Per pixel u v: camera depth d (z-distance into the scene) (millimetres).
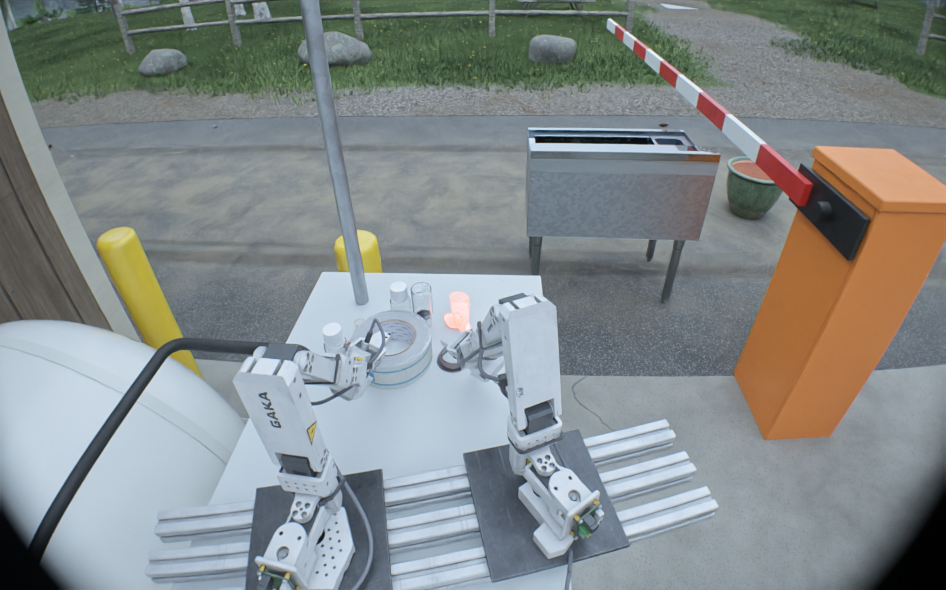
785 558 1300
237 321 2310
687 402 1842
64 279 1583
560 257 2705
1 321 1310
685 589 1263
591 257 2697
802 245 1499
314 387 738
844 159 1329
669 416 1792
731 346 2084
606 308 2332
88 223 3176
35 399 686
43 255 1491
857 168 1276
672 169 1908
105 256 1208
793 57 7053
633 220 2051
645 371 1988
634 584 1290
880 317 1332
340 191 774
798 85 5658
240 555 496
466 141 4241
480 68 6442
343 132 4515
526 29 8863
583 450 597
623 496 564
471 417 687
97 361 792
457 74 6158
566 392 1912
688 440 1697
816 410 1570
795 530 1371
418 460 630
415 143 4231
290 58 7288
